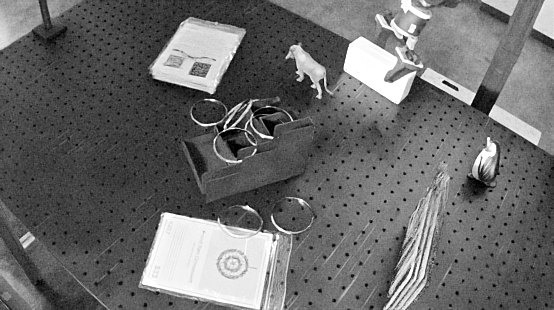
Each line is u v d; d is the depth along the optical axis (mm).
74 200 768
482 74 2346
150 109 907
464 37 2550
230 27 1085
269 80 976
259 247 728
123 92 934
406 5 839
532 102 2238
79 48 1017
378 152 868
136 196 781
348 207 788
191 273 693
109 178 800
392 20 900
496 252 740
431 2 829
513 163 869
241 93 947
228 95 942
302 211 779
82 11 1109
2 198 760
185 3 1142
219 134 770
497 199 811
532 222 781
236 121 773
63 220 742
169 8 1125
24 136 850
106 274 689
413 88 988
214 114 907
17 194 768
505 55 1139
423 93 980
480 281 706
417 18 843
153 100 923
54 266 1558
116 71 973
